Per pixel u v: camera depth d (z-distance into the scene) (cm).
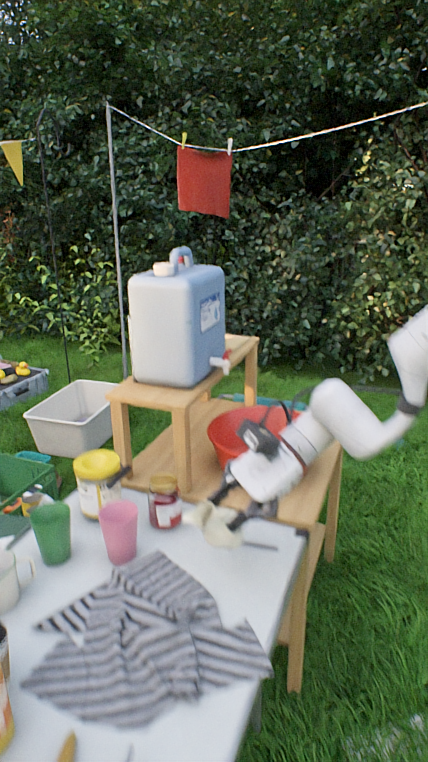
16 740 67.0
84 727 68.4
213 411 167.7
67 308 416.7
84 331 395.0
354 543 184.8
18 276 405.9
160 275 116.5
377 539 187.6
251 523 108.8
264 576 94.1
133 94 401.5
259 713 120.2
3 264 419.4
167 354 120.1
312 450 88.9
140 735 67.3
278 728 122.1
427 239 304.0
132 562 98.1
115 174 411.7
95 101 393.5
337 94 353.5
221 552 100.4
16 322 440.0
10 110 423.8
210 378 129.7
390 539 182.6
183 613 81.4
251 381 166.2
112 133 422.7
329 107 365.7
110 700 71.6
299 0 336.4
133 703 71.1
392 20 333.3
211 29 365.3
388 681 129.6
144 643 77.1
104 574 95.2
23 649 80.1
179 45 408.4
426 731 122.7
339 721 124.0
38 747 66.1
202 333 122.1
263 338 356.0
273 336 361.8
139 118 396.2
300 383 328.5
